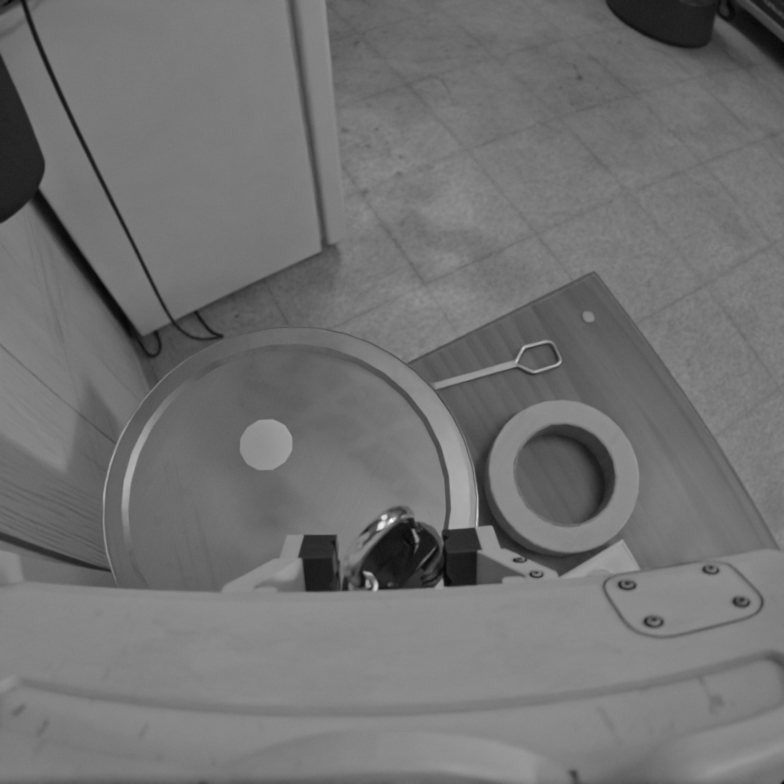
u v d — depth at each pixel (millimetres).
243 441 269
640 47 1697
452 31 1709
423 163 1480
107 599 123
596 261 1356
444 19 1737
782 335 1273
